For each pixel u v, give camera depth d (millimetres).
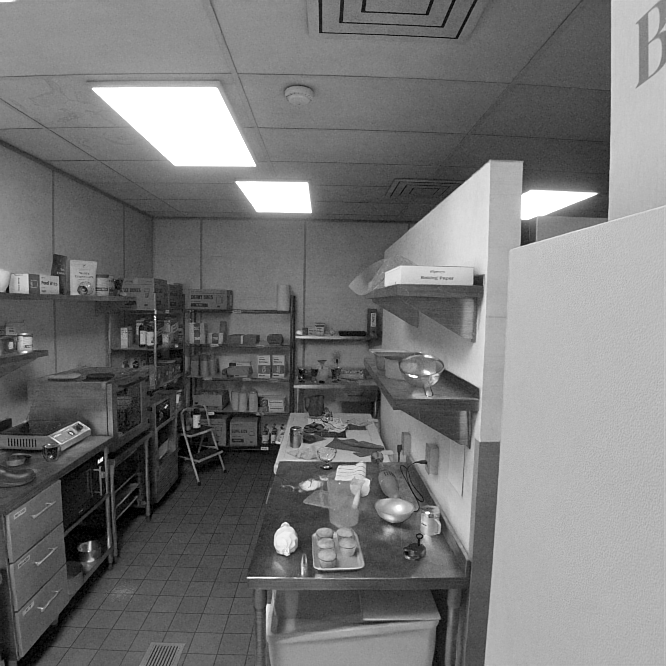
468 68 1805
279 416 5409
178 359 4888
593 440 174
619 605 153
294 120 2391
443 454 1783
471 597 1411
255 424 4973
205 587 2713
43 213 3122
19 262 2879
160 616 2432
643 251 147
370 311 5033
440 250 1884
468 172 3268
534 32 1533
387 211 4741
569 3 1363
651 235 143
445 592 1693
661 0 179
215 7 1439
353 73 1877
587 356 179
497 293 1341
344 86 1996
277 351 5350
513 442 249
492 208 1322
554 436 204
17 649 1866
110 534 2830
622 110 211
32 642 1946
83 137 2631
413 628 1480
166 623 2378
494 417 1369
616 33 214
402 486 2134
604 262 169
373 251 5287
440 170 3241
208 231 5227
